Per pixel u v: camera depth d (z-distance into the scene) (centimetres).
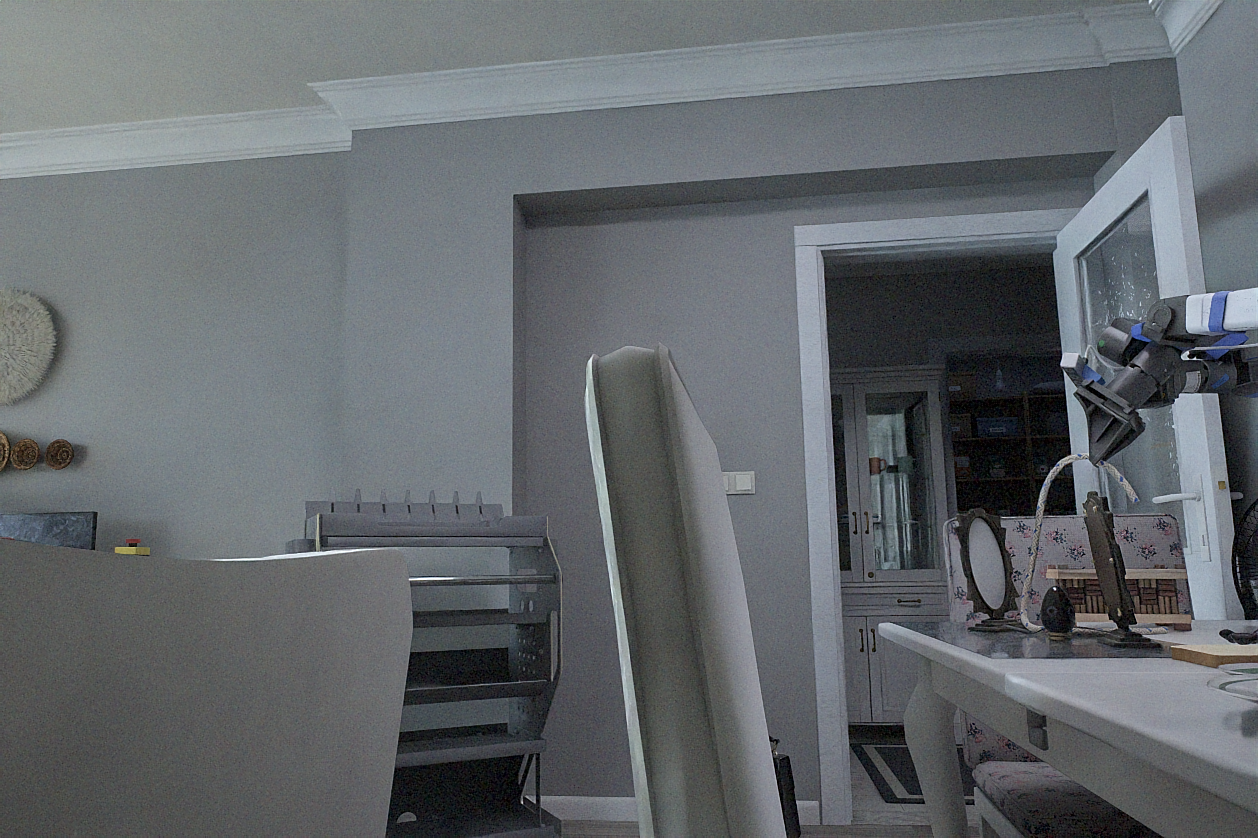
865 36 313.2
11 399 364.9
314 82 338.9
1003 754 187.2
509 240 332.2
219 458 352.5
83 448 361.3
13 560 89.1
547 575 256.3
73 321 370.6
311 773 157.7
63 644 96.8
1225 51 276.1
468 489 320.2
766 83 324.8
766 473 327.3
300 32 307.6
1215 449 225.3
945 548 202.4
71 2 289.8
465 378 326.5
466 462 321.8
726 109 328.1
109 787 106.0
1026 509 731.1
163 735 115.3
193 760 122.3
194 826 123.9
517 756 280.1
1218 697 69.2
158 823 115.8
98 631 101.9
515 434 325.5
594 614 328.3
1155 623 148.8
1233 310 127.9
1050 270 506.7
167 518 351.7
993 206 330.5
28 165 381.5
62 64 324.6
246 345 358.2
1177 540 192.9
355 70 331.3
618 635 40.8
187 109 357.1
